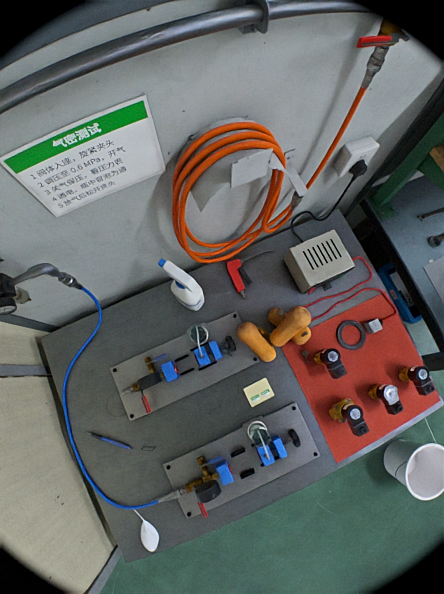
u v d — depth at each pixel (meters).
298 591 1.313
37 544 0.513
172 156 0.451
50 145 0.329
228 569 1.351
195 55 0.305
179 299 0.769
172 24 0.229
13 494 0.533
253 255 0.871
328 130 0.554
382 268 1.238
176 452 0.760
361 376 0.801
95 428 0.774
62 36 0.220
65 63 0.220
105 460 0.755
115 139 0.367
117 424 0.777
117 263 0.702
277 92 0.410
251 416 0.781
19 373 0.738
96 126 0.336
